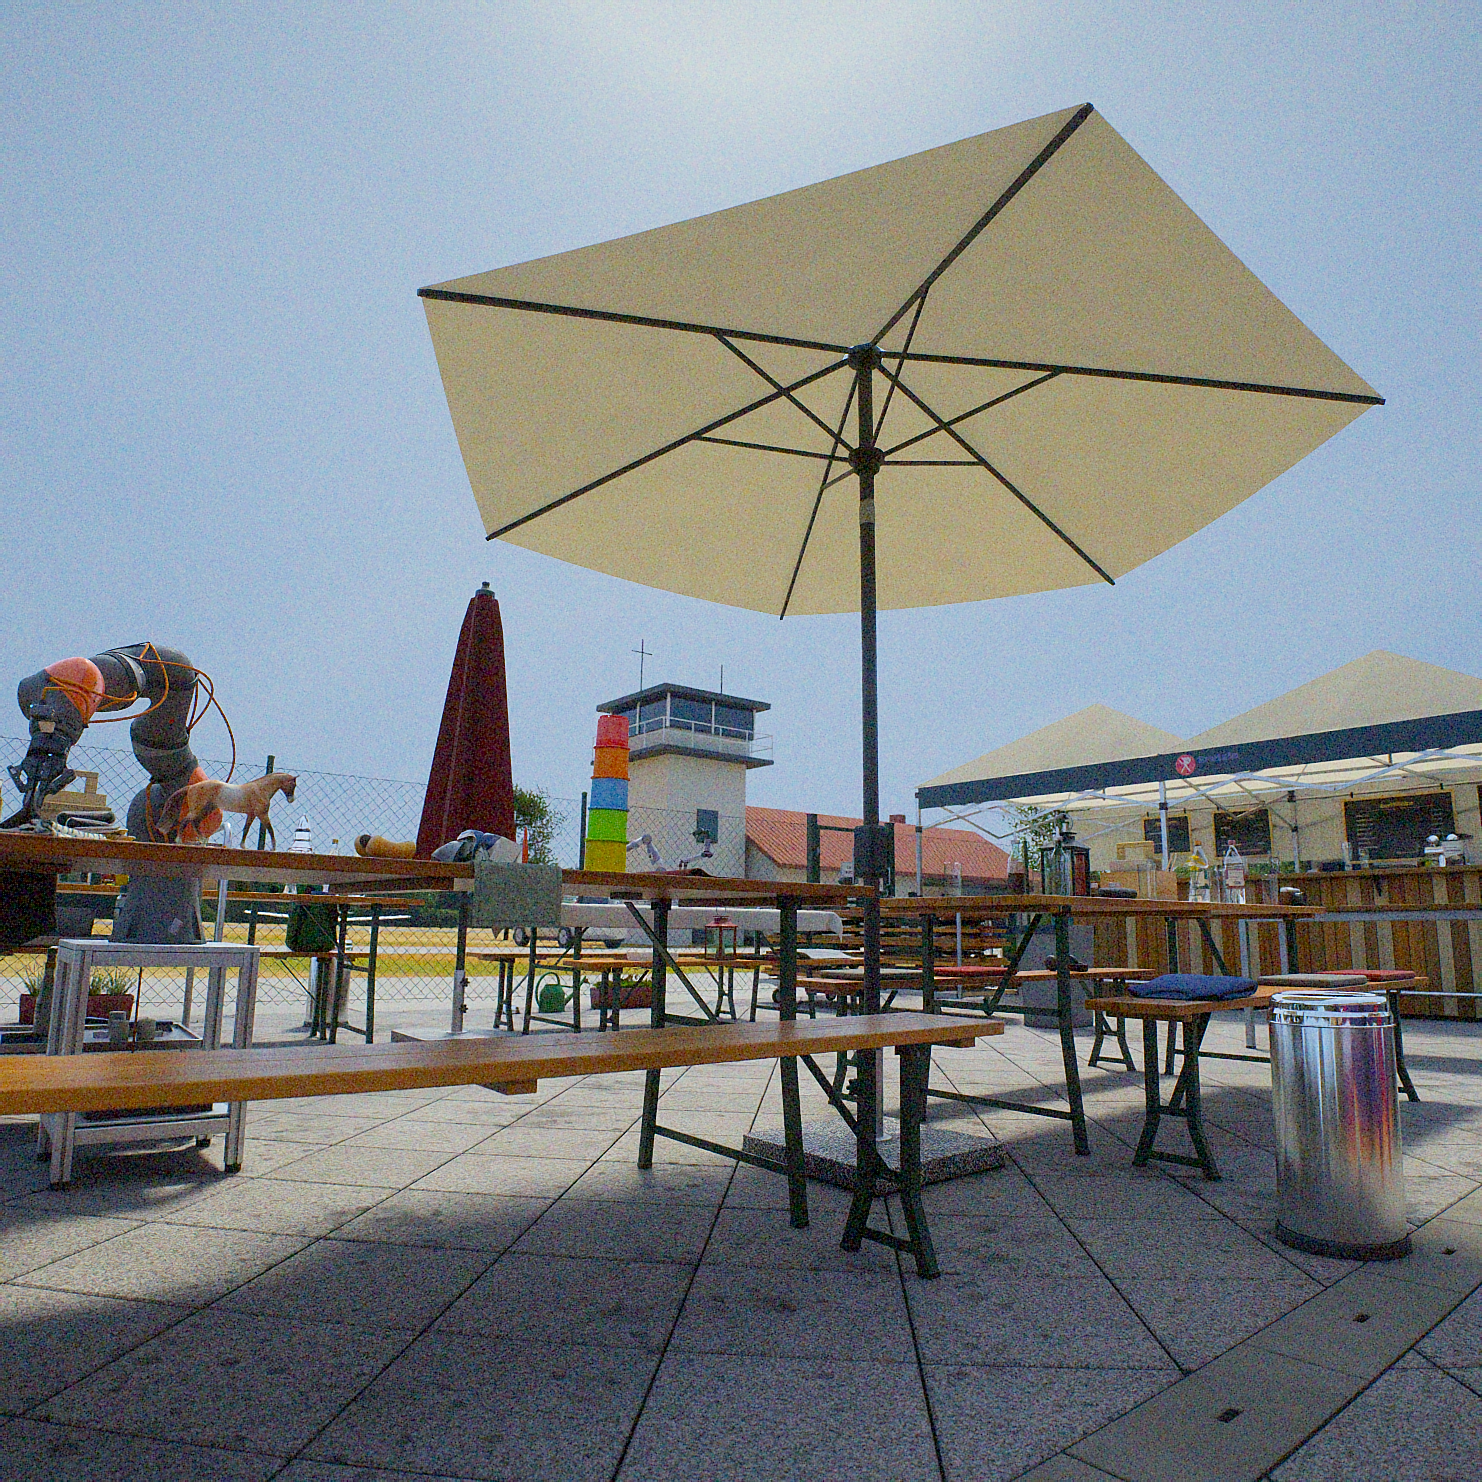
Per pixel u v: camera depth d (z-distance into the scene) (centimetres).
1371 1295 164.6
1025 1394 131.7
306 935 518.7
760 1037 165.5
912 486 369.5
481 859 186.6
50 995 286.2
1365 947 721.4
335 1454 112.0
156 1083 103.8
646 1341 149.1
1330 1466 110.0
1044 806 1216.5
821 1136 273.7
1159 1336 150.8
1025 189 198.8
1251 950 790.3
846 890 230.6
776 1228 208.9
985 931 721.9
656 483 357.4
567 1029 602.5
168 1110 237.9
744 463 356.5
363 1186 233.6
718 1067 452.3
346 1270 175.3
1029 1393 132.0
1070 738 993.2
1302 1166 193.5
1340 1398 127.0
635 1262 185.6
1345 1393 128.3
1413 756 913.4
